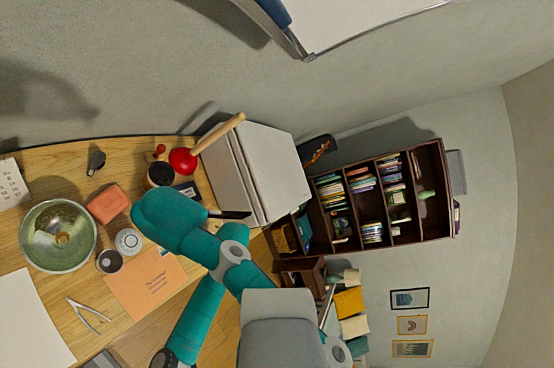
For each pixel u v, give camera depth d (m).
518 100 0.588
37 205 0.178
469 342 1.480
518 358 0.756
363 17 0.224
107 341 0.277
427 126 1.191
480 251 1.233
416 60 0.421
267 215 0.529
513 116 0.699
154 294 0.393
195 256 0.061
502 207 1.014
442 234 1.237
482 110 0.873
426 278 1.627
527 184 0.754
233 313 1.549
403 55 0.389
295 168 0.766
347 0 0.181
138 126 0.396
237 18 0.200
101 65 0.174
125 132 0.390
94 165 0.297
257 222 0.557
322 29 0.254
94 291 0.285
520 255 0.926
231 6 0.173
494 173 0.984
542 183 0.595
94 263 0.296
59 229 0.239
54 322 0.206
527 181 0.747
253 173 0.507
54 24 0.077
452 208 1.083
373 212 1.702
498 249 1.117
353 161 1.651
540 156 0.560
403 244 1.398
